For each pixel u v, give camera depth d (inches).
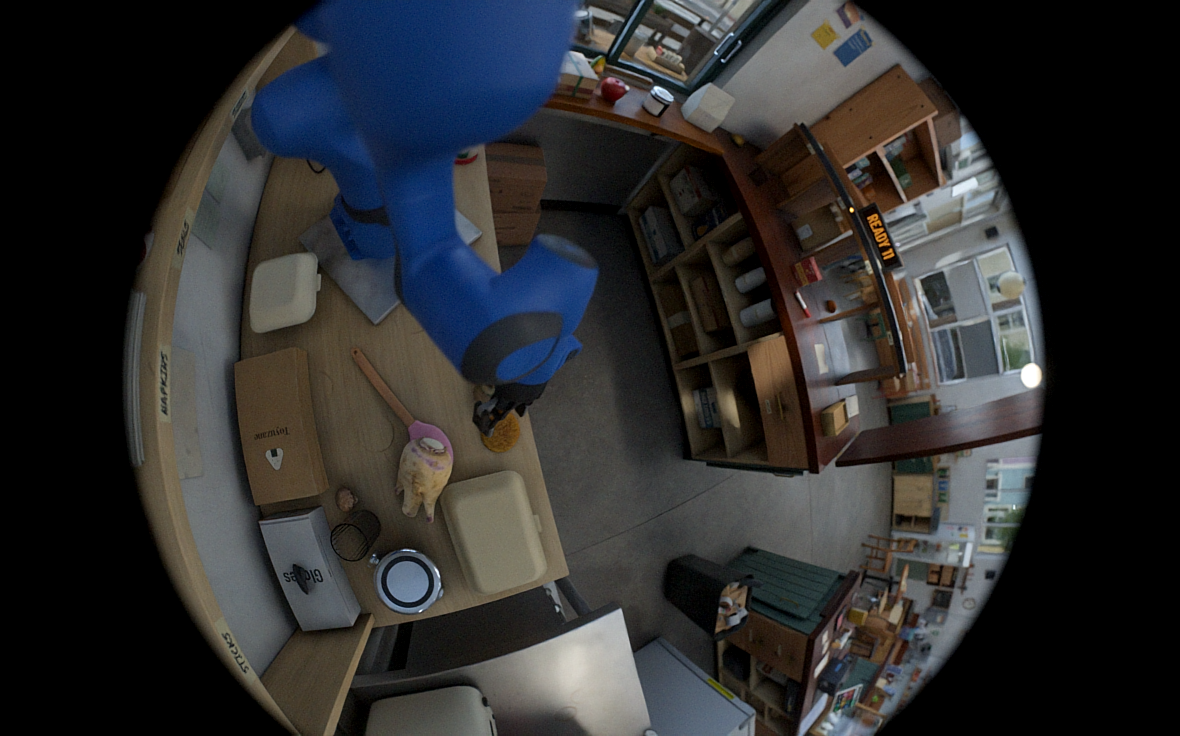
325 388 17.03
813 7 15.55
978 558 81.89
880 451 33.55
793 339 39.62
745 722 28.38
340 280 17.90
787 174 52.12
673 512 67.64
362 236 16.61
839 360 46.25
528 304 9.74
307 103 6.02
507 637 26.13
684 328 65.61
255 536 11.81
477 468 20.68
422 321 9.99
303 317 15.50
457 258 9.91
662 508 66.59
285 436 13.87
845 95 31.13
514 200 47.28
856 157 36.38
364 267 18.78
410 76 2.28
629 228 76.41
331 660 9.42
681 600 56.89
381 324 19.37
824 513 98.75
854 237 34.73
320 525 14.35
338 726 8.44
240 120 8.78
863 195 59.48
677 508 68.27
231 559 8.75
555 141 45.61
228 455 11.45
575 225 69.67
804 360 39.44
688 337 65.23
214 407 10.84
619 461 64.13
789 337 40.21
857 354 137.32
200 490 8.13
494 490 18.13
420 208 7.67
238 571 8.91
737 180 41.63
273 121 5.51
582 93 28.42
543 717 17.74
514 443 21.80
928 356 132.90
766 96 35.93
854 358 133.61
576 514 58.43
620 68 32.47
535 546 19.08
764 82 32.66
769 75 30.88
